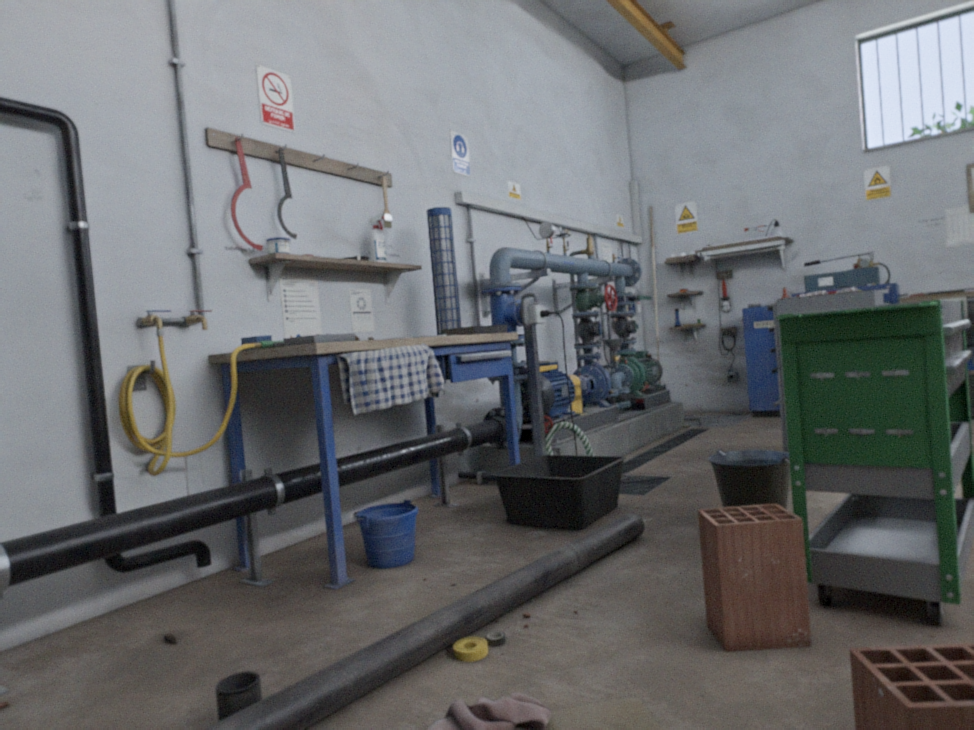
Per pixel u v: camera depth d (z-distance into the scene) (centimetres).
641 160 619.8
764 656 150.9
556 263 396.8
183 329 243.2
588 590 199.5
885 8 505.1
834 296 327.1
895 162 508.3
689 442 447.8
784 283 558.1
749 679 141.7
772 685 138.6
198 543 230.0
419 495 347.6
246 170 262.8
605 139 579.7
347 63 321.2
